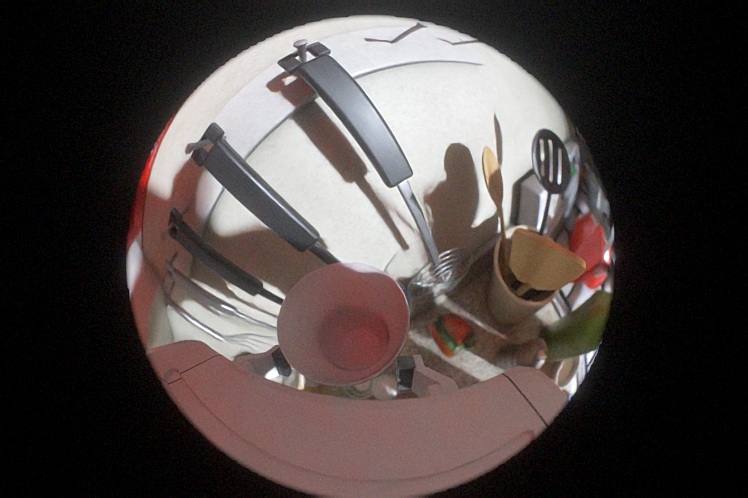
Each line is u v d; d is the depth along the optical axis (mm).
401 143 121
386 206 165
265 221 89
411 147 126
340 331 151
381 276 112
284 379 328
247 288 121
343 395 317
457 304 322
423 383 64
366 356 137
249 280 117
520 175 172
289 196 129
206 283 150
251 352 343
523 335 194
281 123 78
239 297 189
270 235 147
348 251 193
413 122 107
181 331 196
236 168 59
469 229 227
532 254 61
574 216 170
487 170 119
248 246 145
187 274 111
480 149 134
